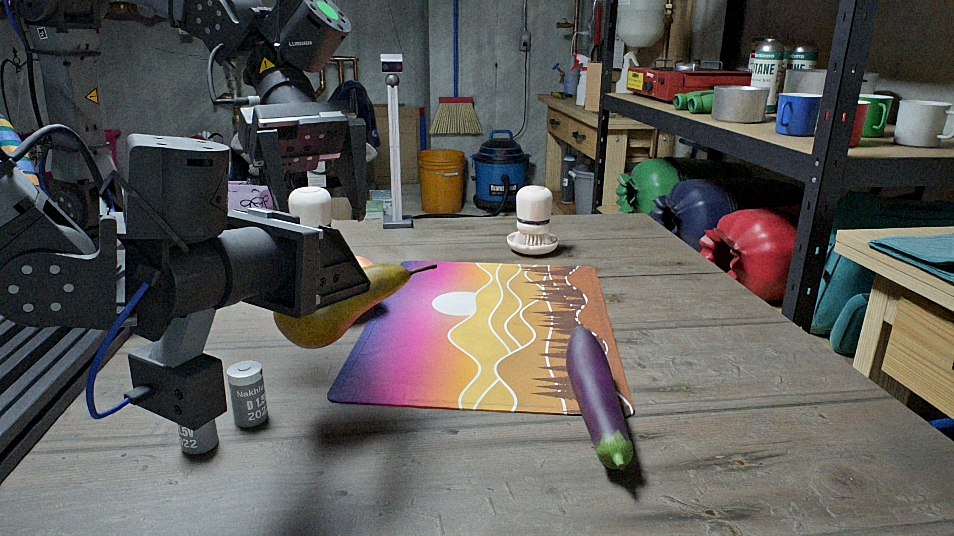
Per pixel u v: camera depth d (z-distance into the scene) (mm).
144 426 630
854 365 1021
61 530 496
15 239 366
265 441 610
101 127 811
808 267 1079
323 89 4362
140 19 4276
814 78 1365
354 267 574
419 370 737
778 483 559
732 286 1001
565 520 514
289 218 525
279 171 607
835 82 982
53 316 381
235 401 621
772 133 1272
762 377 734
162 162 396
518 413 660
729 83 1775
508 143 3874
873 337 977
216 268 445
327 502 531
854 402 684
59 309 381
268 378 721
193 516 513
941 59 1319
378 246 1171
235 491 542
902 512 524
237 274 459
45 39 734
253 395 621
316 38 633
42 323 379
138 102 4457
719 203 1655
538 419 650
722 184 1701
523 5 3863
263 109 610
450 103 3953
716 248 1583
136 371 459
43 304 376
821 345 812
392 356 769
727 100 1408
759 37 1820
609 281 1017
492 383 712
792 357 780
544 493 545
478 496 540
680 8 2447
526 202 1098
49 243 376
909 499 539
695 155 2452
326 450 598
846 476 568
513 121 4113
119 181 382
